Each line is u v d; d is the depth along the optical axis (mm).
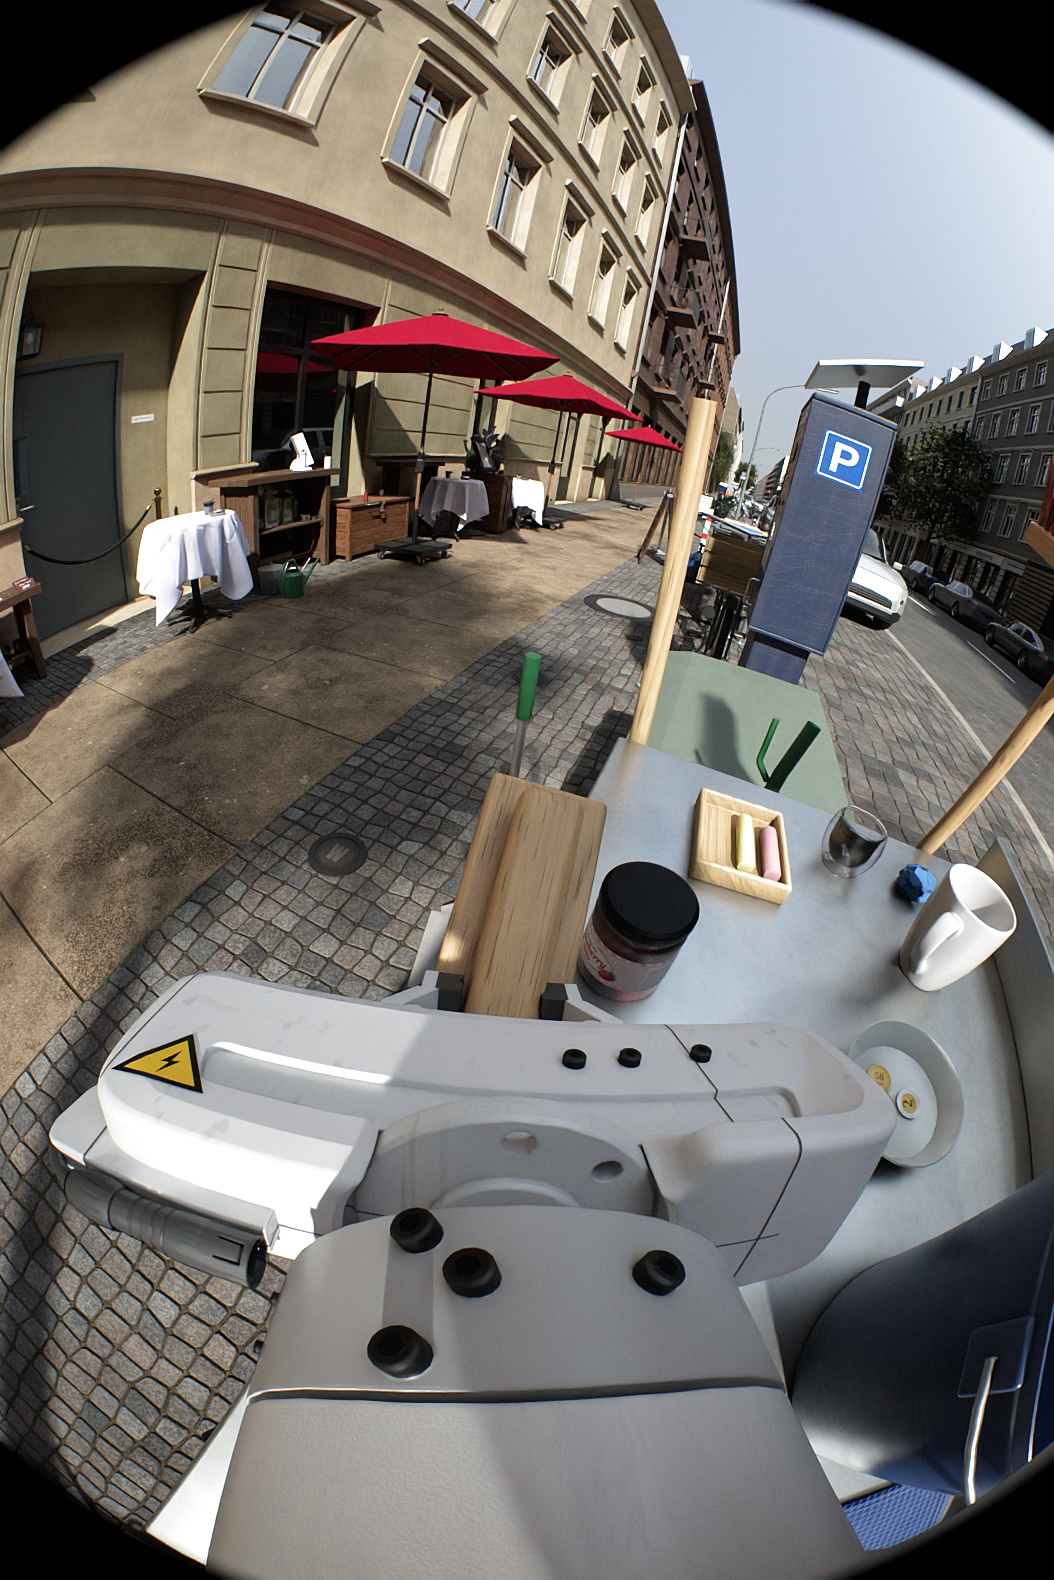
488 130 2480
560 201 4621
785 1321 163
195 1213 61
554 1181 80
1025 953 352
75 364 1640
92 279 1198
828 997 357
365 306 3494
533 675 843
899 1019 341
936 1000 358
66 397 1762
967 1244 109
